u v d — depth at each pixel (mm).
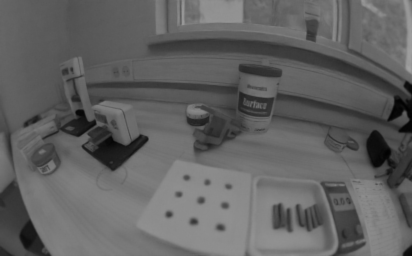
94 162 257
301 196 182
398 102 132
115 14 453
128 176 235
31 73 407
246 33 344
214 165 269
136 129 305
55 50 527
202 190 185
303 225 135
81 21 506
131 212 174
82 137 339
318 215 140
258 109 324
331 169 232
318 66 350
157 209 156
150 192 210
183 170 218
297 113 450
